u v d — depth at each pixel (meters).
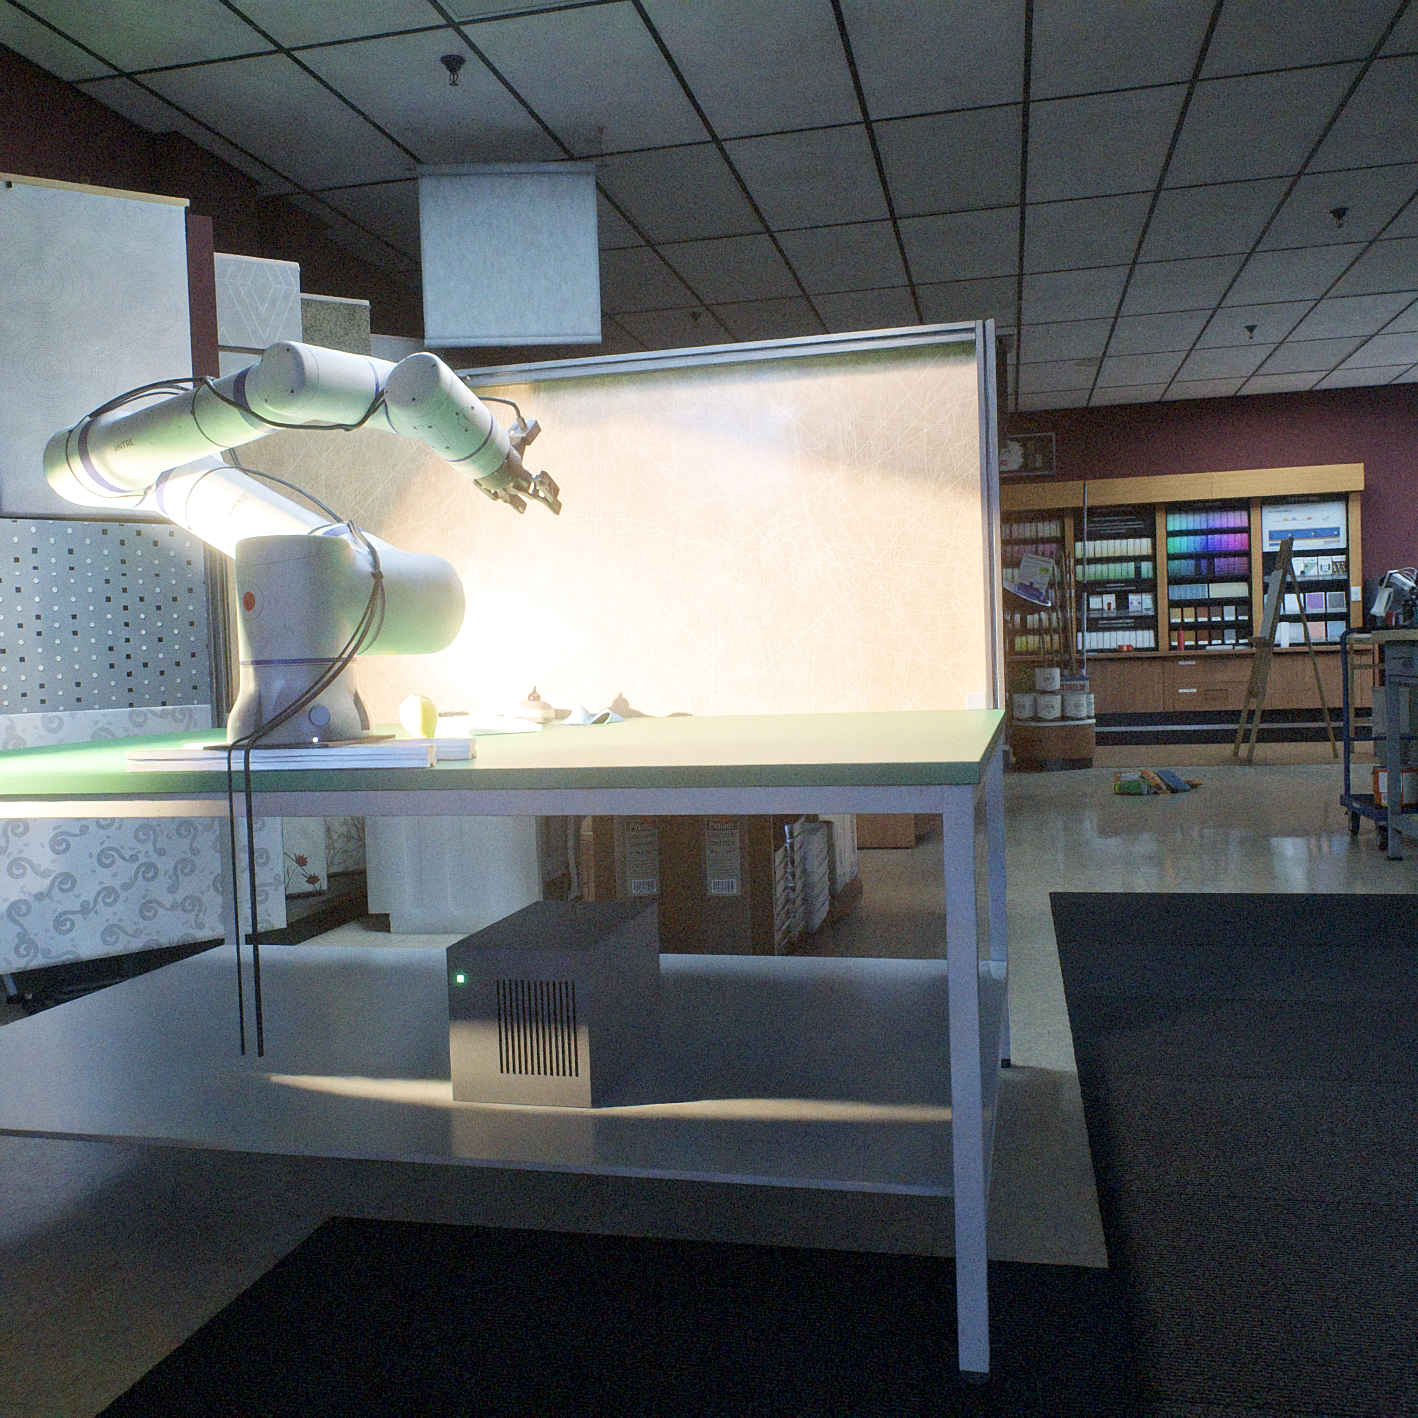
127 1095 2.107
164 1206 2.234
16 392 3.713
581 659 3.042
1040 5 4.317
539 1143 1.833
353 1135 1.890
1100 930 4.080
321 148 5.290
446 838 4.404
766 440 2.914
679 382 2.956
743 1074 2.102
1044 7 4.331
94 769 1.944
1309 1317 1.726
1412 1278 1.820
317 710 1.786
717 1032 2.341
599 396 3.003
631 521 2.998
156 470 2.088
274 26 4.274
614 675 3.024
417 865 4.430
